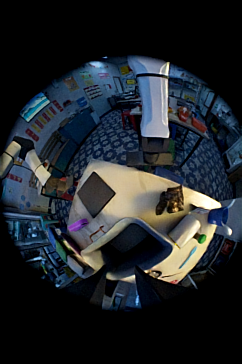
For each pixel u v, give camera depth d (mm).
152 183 260
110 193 262
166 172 549
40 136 506
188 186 860
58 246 426
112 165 313
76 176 1320
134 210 247
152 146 158
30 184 579
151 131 122
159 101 55
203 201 188
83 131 1439
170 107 386
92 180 293
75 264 324
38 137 463
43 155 817
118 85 1170
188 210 201
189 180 878
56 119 651
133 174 283
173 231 161
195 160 925
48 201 1259
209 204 172
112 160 1226
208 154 863
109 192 264
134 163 284
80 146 1629
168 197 190
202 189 774
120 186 280
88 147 1506
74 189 1242
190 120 335
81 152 1519
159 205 199
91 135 1675
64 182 325
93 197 271
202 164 868
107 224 249
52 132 789
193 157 948
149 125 109
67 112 790
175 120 351
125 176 287
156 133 124
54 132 828
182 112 253
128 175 286
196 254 103
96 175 296
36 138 420
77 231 259
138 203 251
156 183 257
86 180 301
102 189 272
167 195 193
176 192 178
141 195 256
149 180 265
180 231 140
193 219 135
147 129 119
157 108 70
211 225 132
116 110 2092
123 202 262
